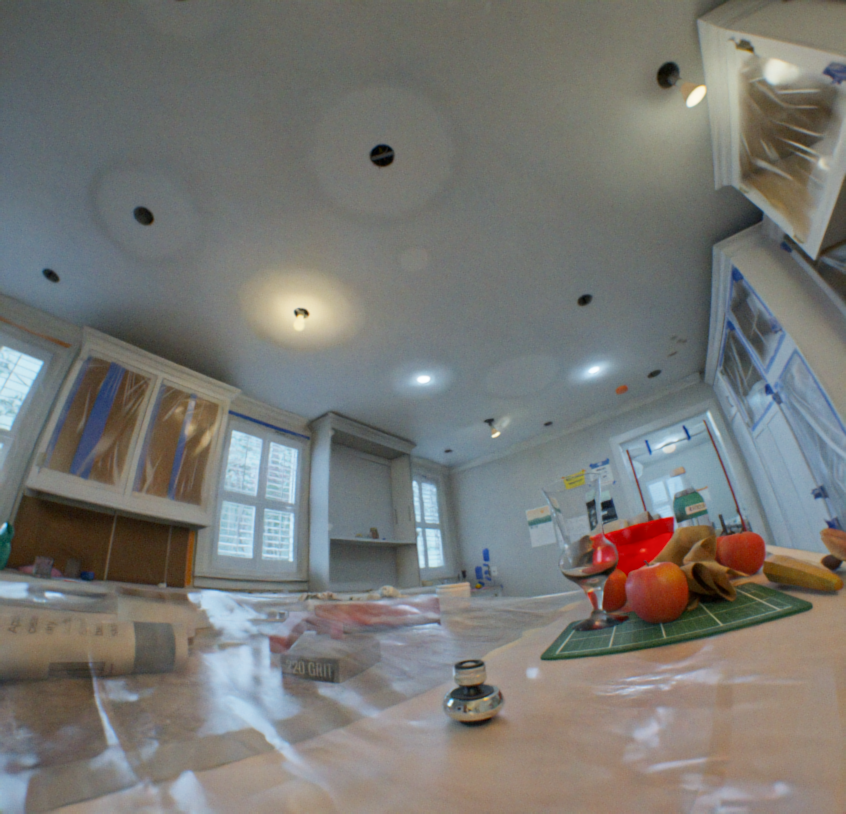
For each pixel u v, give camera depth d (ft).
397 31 2.532
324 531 8.369
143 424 5.541
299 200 4.316
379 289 6.095
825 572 0.538
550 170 4.200
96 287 4.721
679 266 5.849
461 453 14.218
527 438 13.505
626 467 10.993
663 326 7.652
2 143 2.265
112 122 2.627
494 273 5.985
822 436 3.430
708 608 0.807
